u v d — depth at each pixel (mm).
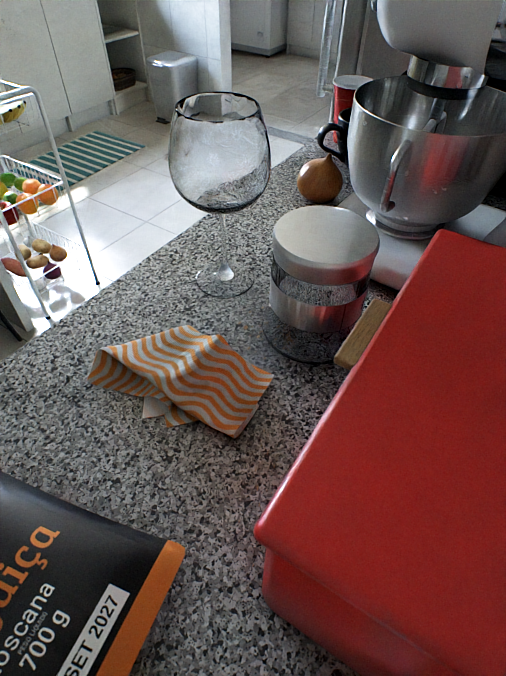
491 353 301
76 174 2652
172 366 442
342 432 256
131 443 407
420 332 314
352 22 965
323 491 231
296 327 444
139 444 406
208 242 633
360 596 198
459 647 185
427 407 269
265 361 478
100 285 1944
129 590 295
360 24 961
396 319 323
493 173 482
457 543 214
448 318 324
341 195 735
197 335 478
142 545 318
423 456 246
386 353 299
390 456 246
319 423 262
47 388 449
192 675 289
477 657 182
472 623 191
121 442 407
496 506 227
